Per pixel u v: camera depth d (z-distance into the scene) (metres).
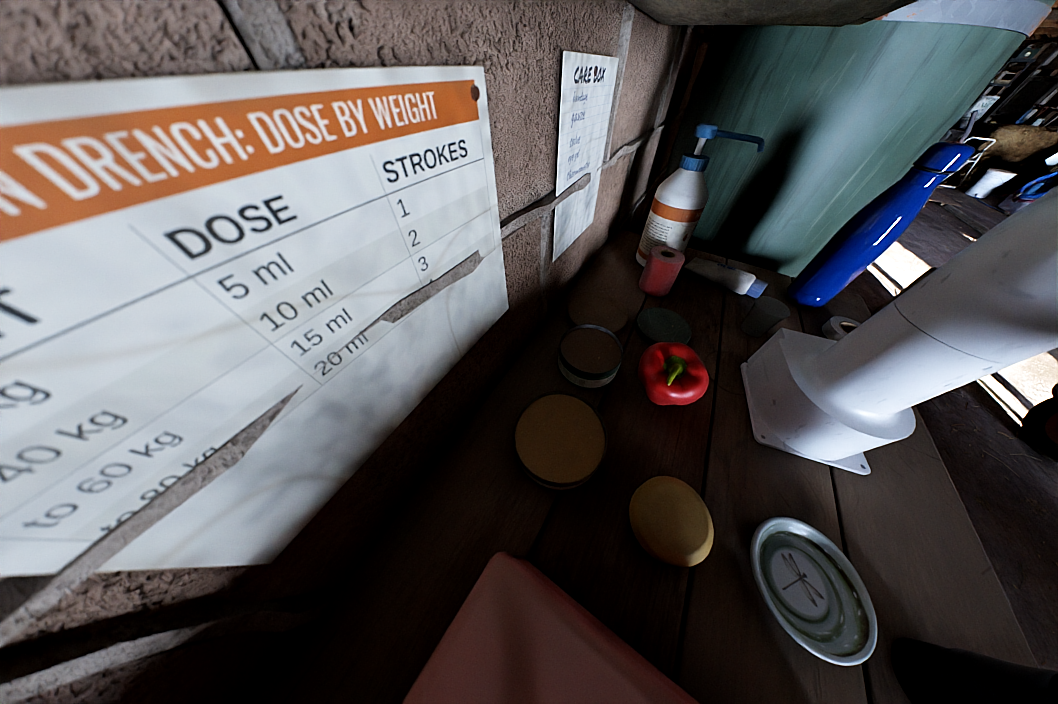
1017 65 5.822
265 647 0.167
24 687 0.074
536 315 0.403
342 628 0.193
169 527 0.095
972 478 1.037
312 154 0.094
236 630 0.137
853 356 0.229
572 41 0.216
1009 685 0.131
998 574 0.823
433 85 0.123
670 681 0.159
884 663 0.179
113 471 0.077
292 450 0.131
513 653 0.102
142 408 0.079
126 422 0.076
